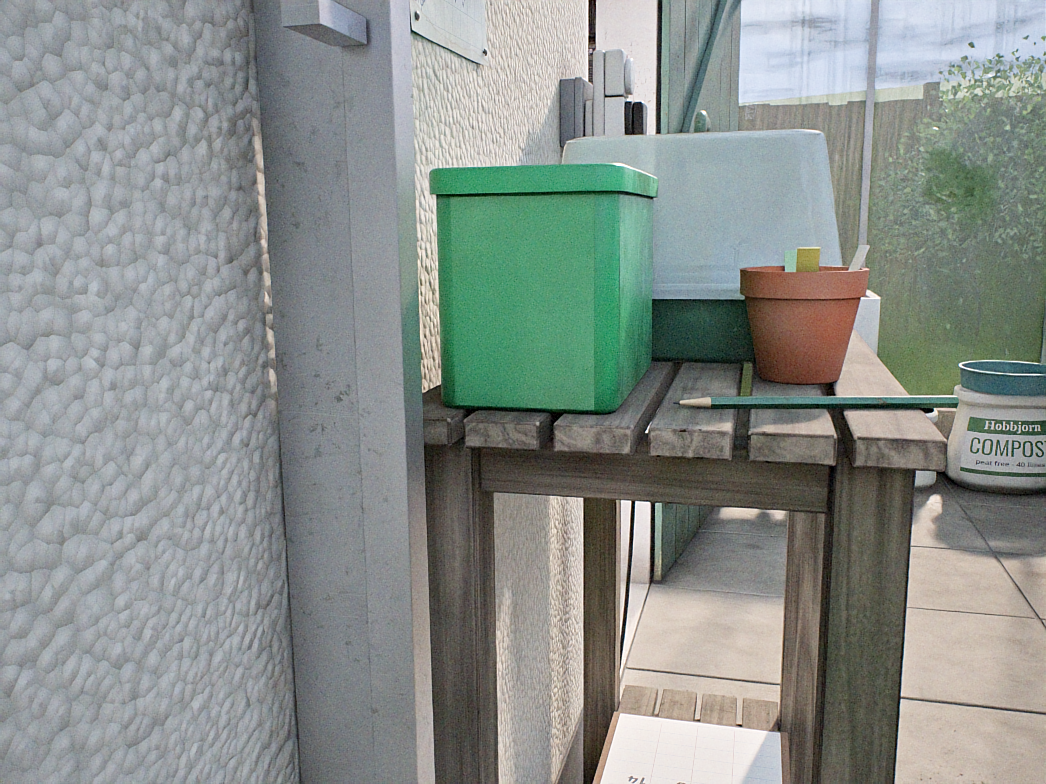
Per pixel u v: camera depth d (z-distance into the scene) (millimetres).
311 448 490
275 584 498
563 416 559
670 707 1273
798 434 507
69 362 344
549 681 1200
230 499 453
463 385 577
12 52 313
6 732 320
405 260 455
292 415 490
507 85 911
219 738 450
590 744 1287
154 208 389
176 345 406
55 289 335
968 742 1624
